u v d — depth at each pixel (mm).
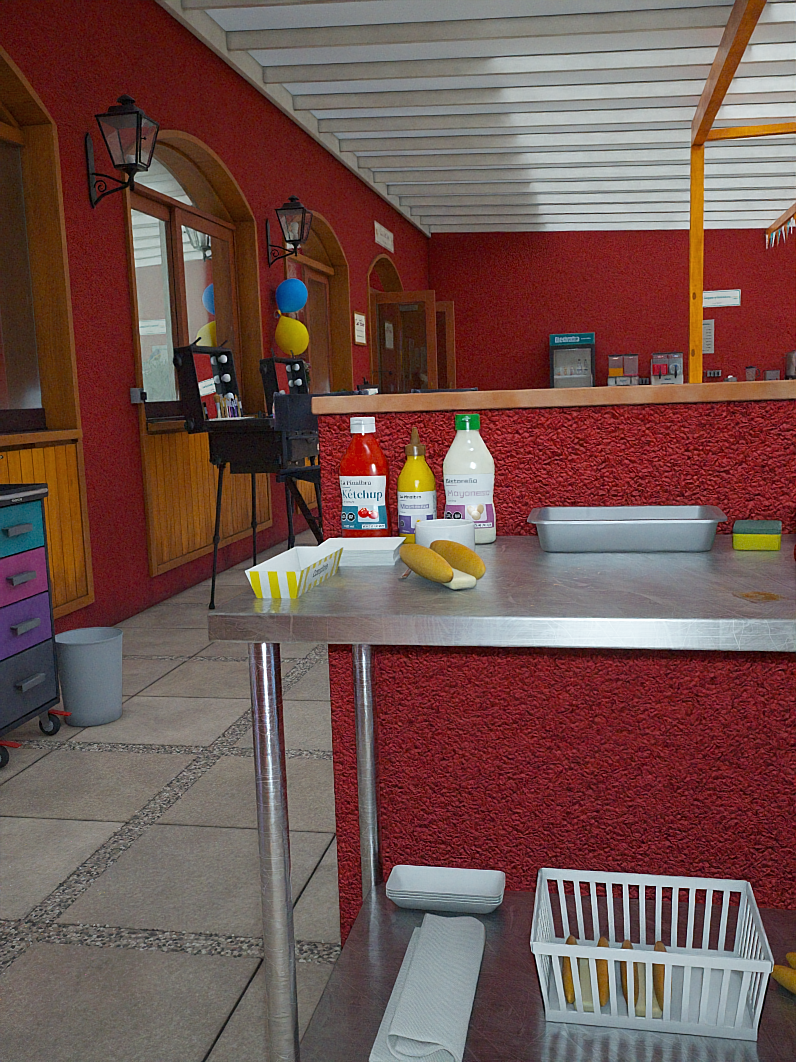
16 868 2433
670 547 1450
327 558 1315
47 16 4473
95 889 2313
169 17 5741
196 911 2197
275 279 7568
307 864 2395
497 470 1677
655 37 6450
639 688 1681
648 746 1692
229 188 6721
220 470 5292
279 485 7621
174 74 5799
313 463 5703
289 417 4806
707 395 1588
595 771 1716
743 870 1690
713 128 8641
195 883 2323
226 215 6969
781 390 1566
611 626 1066
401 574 1355
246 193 6961
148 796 2841
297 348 7350
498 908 1653
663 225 13562
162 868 2403
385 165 9925
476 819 1770
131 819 2690
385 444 1708
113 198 5053
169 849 2502
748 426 1590
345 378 9823
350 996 1428
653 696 1679
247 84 7004
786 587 1185
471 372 14492
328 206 9077
